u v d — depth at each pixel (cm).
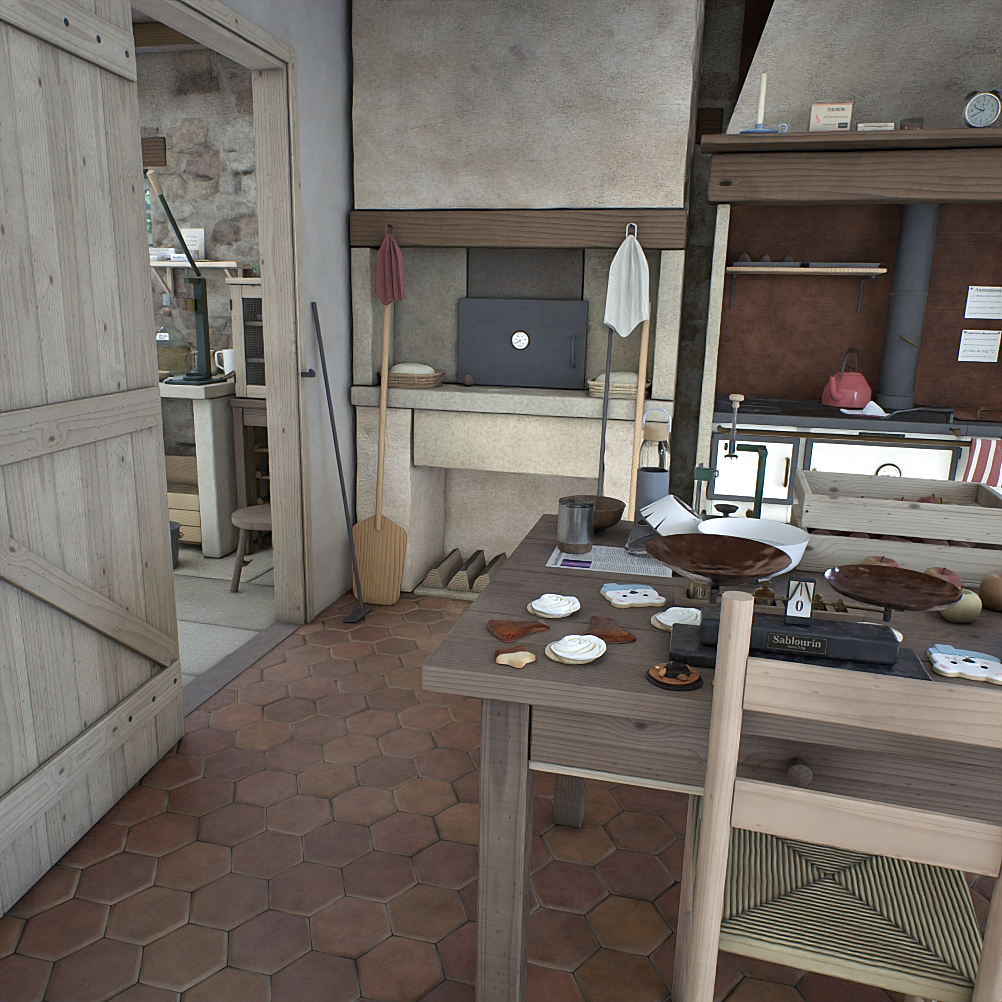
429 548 385.0
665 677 109.1
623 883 183.2
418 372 344.2
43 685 177.0
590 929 169.8
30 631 172.0
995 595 136.8
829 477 176.9
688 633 120.6
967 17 281.0
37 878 178.5
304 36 289.3
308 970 157.5
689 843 143.0
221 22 239.0
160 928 167.0
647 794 217.0
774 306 368.6
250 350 390.0
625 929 169.7
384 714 255.9
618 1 290.8
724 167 292.3
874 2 287.9
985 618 135.5
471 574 367.8
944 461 301.5
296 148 287.0
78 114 178.1
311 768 225.5
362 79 318.6
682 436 394.9
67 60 173.7
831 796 97.8
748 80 296.0
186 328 445.8
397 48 312.5
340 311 335.2
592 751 115.5
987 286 346.7
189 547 423.5
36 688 174.8
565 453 332.6
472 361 358.3
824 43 290.6
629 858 191.6
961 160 274.4
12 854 170.3
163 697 222.8
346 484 354.6
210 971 156.8
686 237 328.7
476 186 316.9
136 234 202.0
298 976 156.0
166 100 420.9
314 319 313.3
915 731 92.8
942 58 280.9
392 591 346.4
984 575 149.5
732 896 114.7
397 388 341.4
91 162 183.4
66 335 178.2
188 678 277.3
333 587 349.8
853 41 288.6
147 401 207.2
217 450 394.9
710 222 368.6
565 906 175.7
